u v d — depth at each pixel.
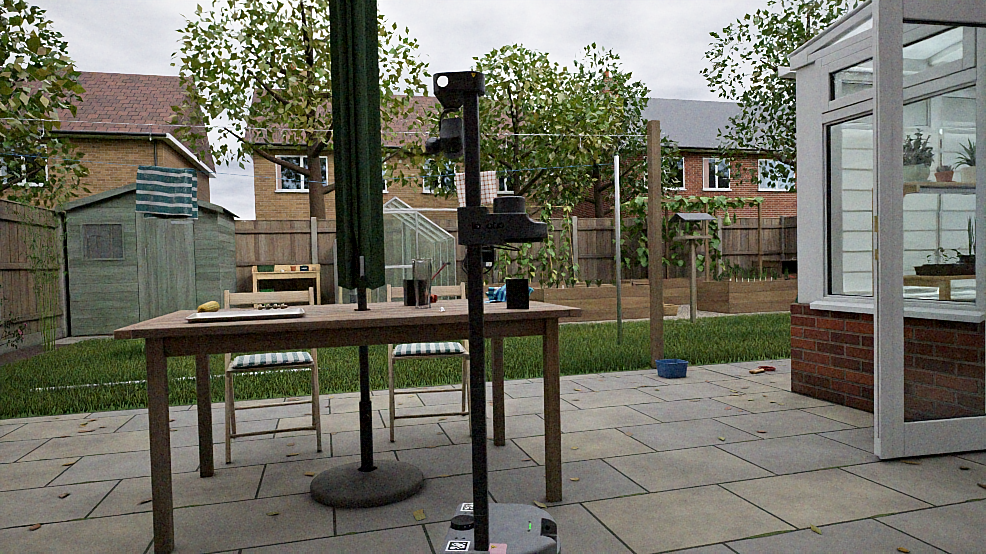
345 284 2.527
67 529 2.194
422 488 2.511
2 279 7.227
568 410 3.771
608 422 3.465
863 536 1.990
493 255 1.832
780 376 4.675
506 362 5.301
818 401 3.844
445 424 3.508
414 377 5.004
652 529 2.079
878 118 2.633
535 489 2.471
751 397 3.998
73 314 8.770
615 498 2.357
